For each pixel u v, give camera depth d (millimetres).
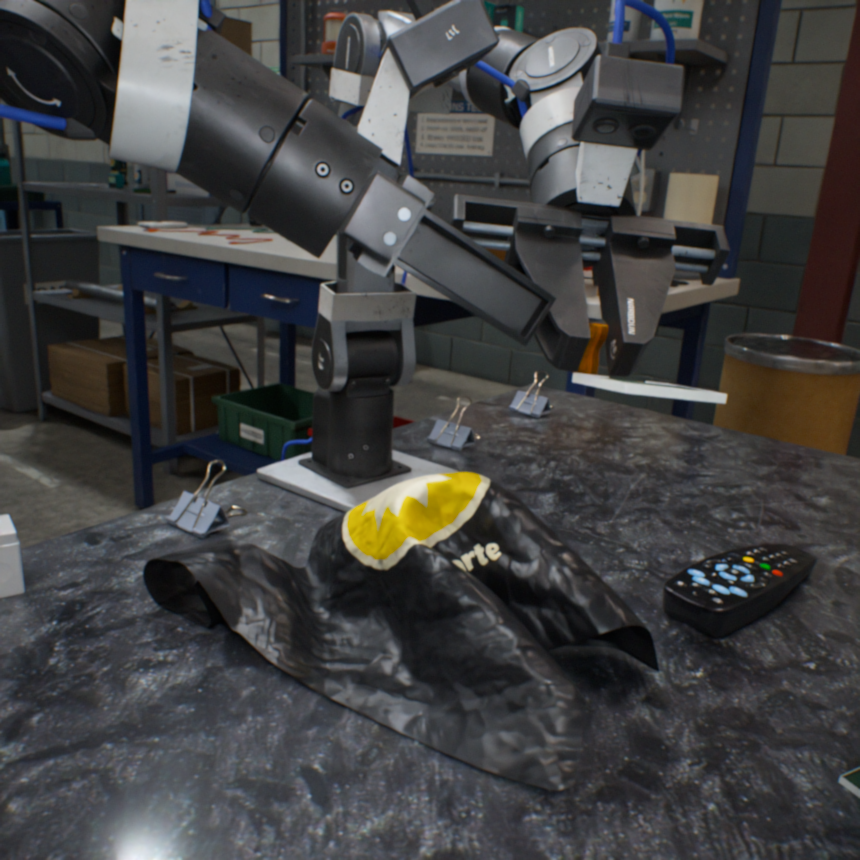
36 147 6895
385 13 664
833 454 1061
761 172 3505
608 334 410
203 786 434
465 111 2361
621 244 424
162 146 321
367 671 537
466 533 567
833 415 2402
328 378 804
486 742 465
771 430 2436
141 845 394
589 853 406
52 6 292
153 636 567
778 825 432
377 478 845
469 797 438
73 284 3254
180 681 520
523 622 540
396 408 3952
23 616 581
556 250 416
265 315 2065
